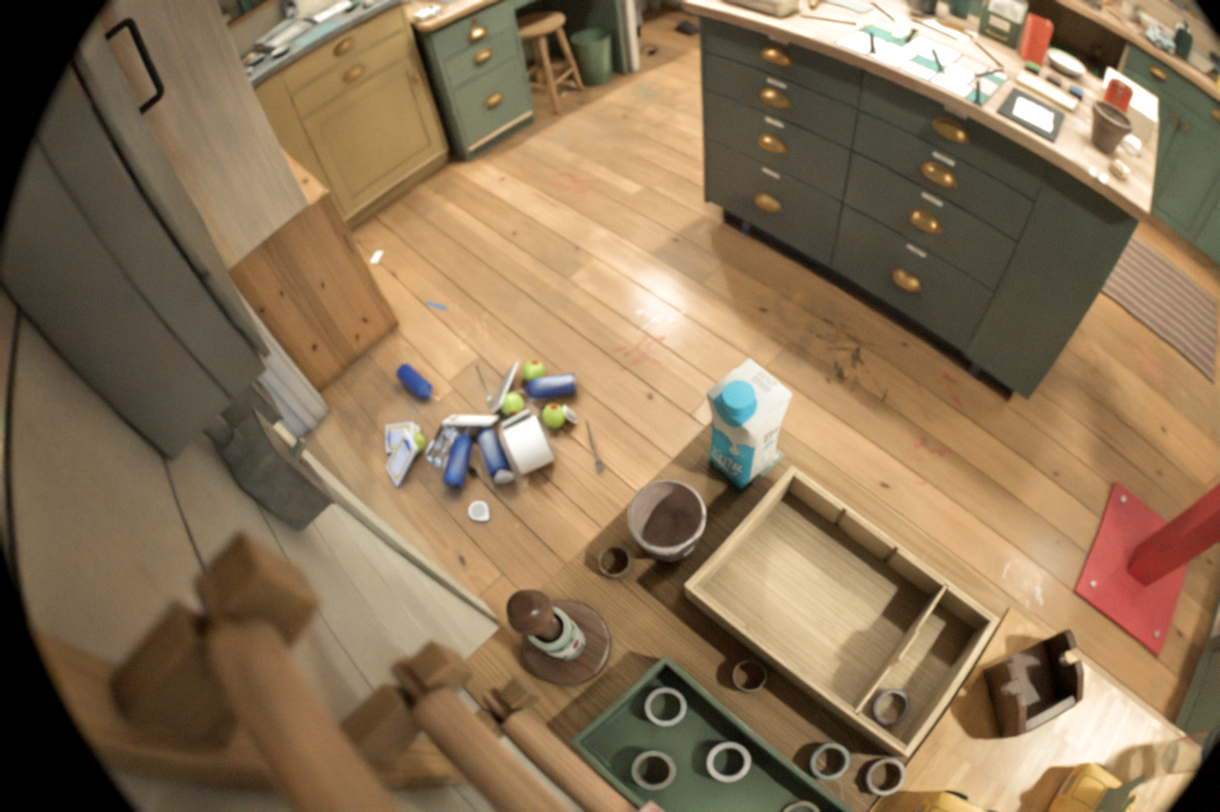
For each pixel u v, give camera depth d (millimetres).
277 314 1575
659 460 1656
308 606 125
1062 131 1039
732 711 518
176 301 237
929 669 513
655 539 615
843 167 1545
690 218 2188
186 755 98
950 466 1569
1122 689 454
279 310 1574
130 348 223
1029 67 1195
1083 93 1165
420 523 1592
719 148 1849
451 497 1632
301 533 470
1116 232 1016
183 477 283
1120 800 315
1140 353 1717
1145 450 1506
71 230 164
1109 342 1756
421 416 1790
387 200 2413
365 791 88
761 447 577
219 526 291
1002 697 457
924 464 1581
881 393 1720
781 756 459
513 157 2514
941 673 508
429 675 204
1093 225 1059
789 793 460
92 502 157
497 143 2589
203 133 1075
